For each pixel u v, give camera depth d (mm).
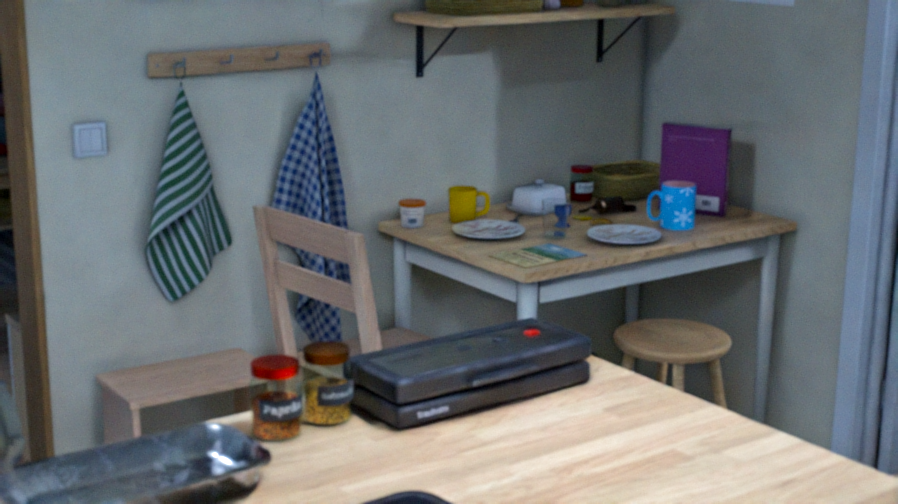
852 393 3885
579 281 3524
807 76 3873
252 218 3667
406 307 3905
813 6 3822
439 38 3902
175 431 1806
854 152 3778
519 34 4069
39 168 3295
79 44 3289
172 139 3417
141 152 3441
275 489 1728
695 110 4243
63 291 3396
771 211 4050
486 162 4096
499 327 2150
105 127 3362
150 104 3428
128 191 3442
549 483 1753
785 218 4011
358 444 1871
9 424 1544
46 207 3325
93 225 3406
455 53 3946
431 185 3994
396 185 3921
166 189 3424
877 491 1738
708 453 1852
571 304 4423
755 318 4161
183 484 1645
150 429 3618
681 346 3739
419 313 4066
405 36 3833
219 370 3489
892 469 3999
